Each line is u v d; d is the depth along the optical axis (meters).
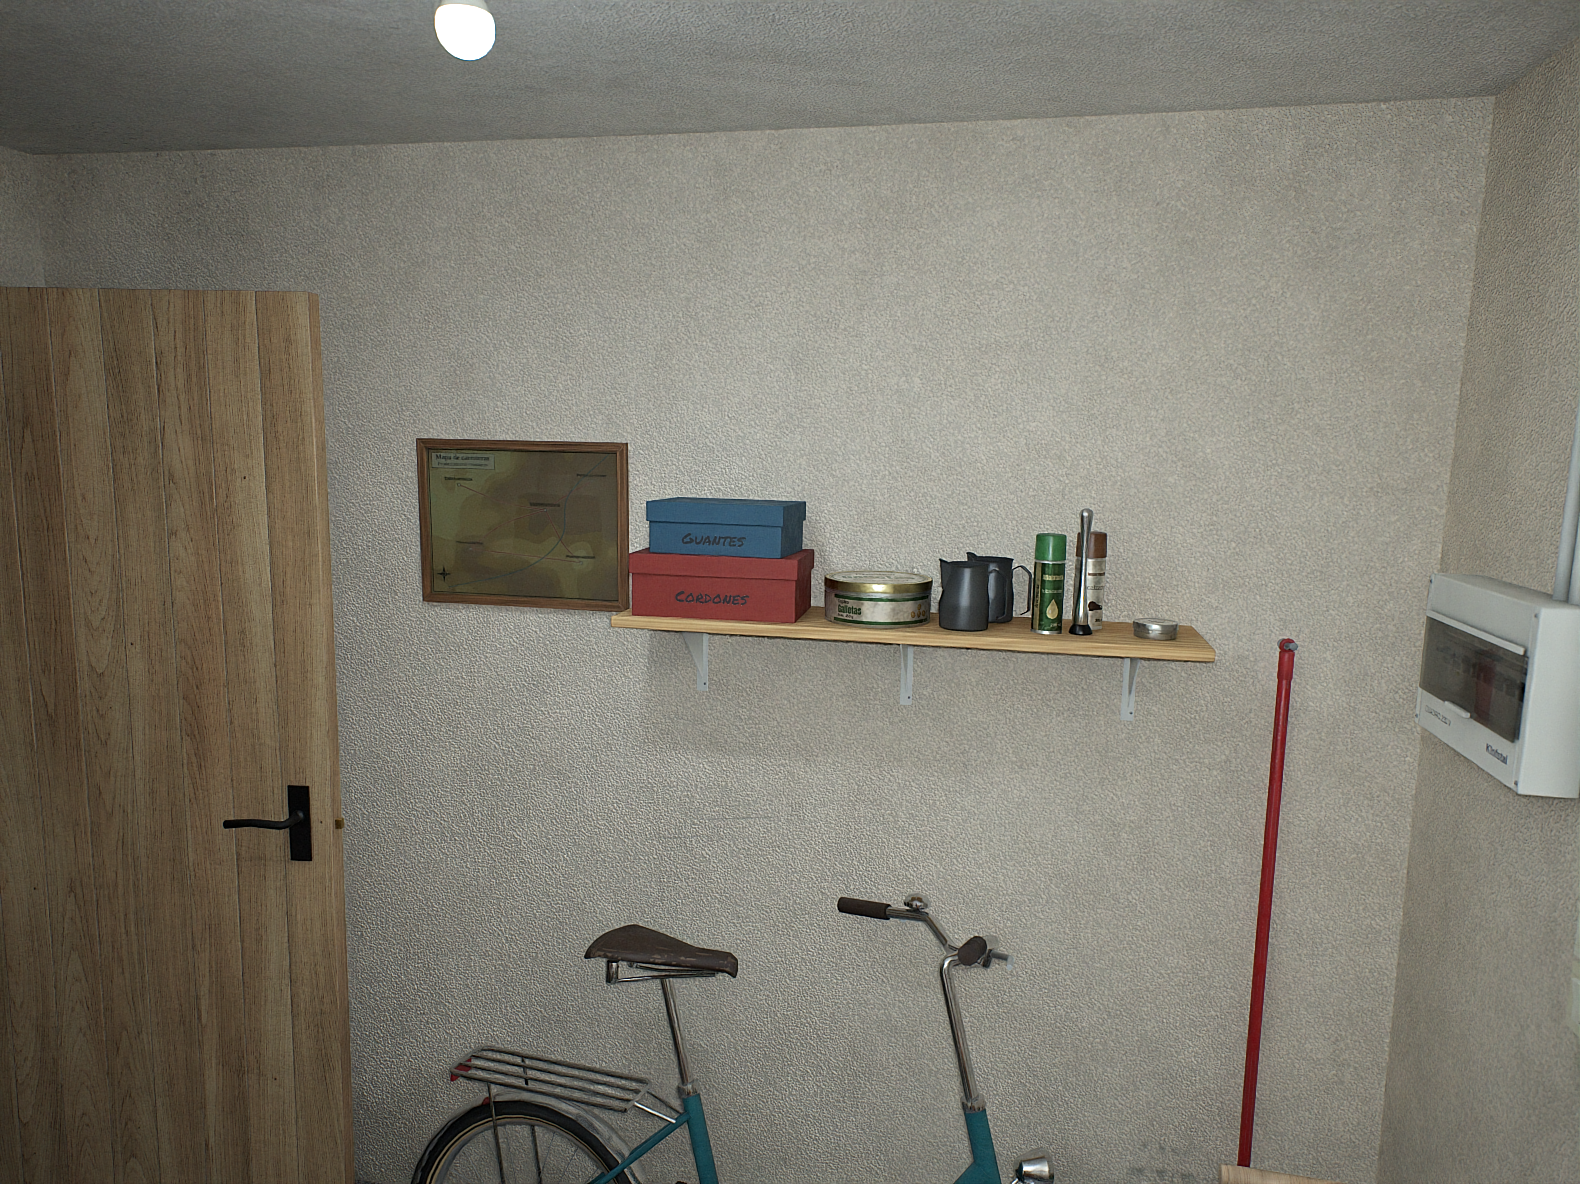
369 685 2.270
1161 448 1.874
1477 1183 1.573
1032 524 1.937
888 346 1.947
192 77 1.727
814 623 1.847
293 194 2.149
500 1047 2.141
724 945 2.182
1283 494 1.843
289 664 2.025
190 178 2.191
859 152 1.910
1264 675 1.891
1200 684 1.916
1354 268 1.773
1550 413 1.465
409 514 2.195
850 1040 2.153
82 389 1.983
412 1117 2.400
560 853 2.231
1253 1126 2.007
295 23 1.485
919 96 1.734
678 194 1.988
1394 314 1.770
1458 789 1.693
